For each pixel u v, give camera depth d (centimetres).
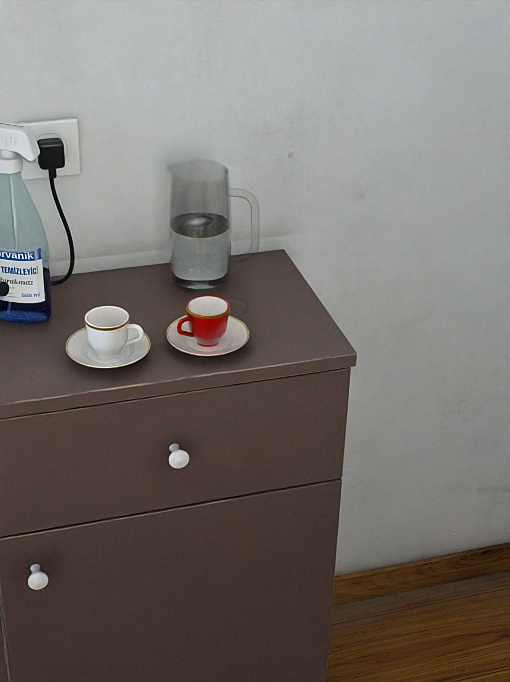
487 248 197.0
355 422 208.1
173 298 170.6
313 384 160.0
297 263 187.6
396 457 215.3
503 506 230.1
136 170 171.4
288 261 181.2
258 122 173.1
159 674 180.0
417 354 204.3
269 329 163.7
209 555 170.5
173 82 166.2
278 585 177.7
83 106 164.1
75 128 164.5
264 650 184.1
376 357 202.0
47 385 150.6
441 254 194.9
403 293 196.7
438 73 177.6
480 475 223.9
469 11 173.9
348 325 196.8
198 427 158.0
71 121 163.8
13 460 152.1
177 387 153.2
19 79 159.6
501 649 220.4
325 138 177.7
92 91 163.4
